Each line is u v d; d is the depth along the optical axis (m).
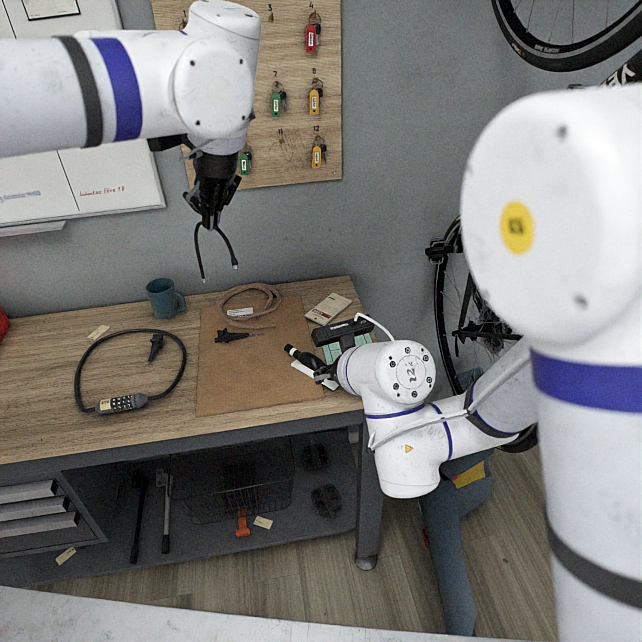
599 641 0.267
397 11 1.059
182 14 0.981
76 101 0.401
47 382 1.133
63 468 1.034
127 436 0.990
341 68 1.115
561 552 0.283
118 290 1.384
